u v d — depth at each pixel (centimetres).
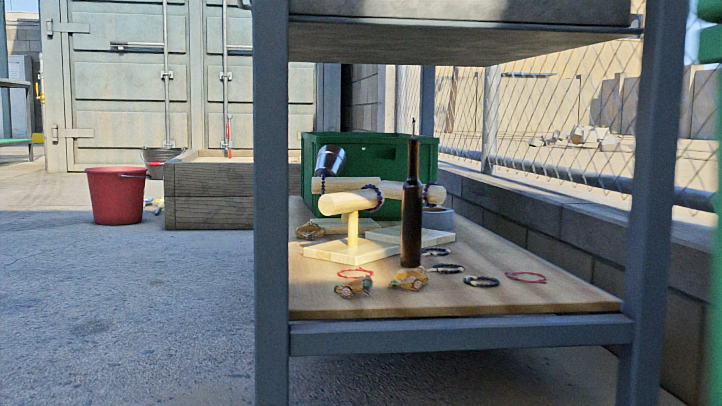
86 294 188.4
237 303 181.8
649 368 106.4
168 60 554.2
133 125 554.7
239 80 562.0
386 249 141.0
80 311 172.4
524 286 118.6
